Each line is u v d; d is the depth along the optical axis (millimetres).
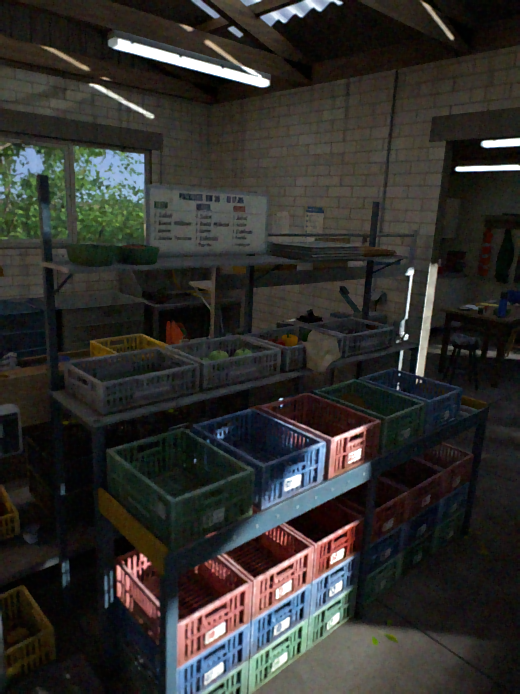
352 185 4019
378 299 3887
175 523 1443
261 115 4654
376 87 3748
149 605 1667
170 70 4696
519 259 7579
